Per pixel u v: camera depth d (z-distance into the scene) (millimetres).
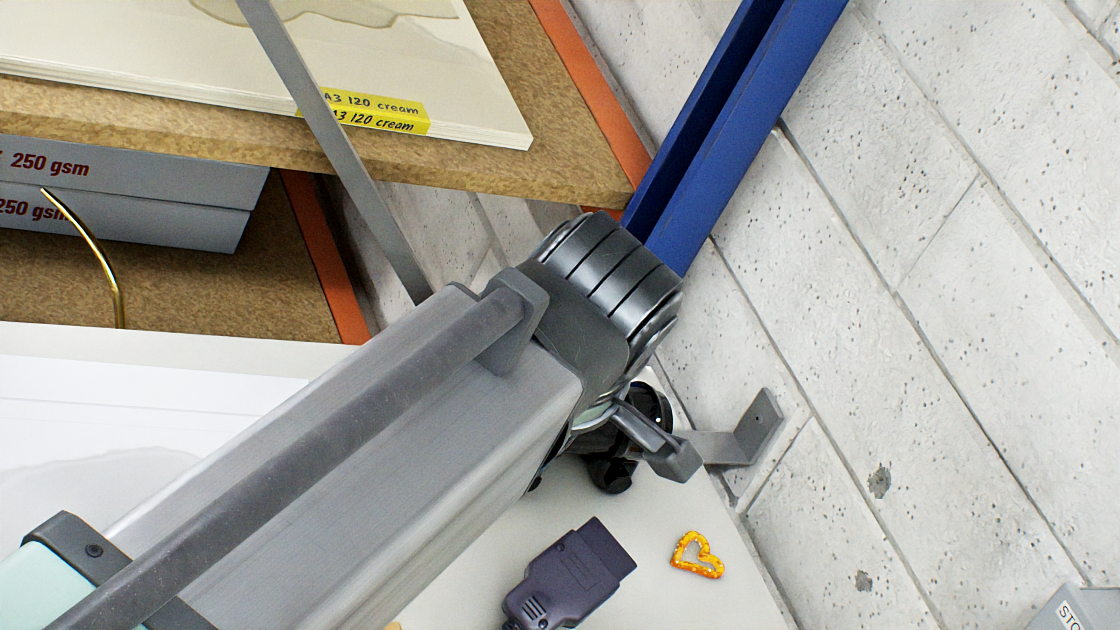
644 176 1341
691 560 1211
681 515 1242
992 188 1138
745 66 1297
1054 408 1080
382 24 1361
